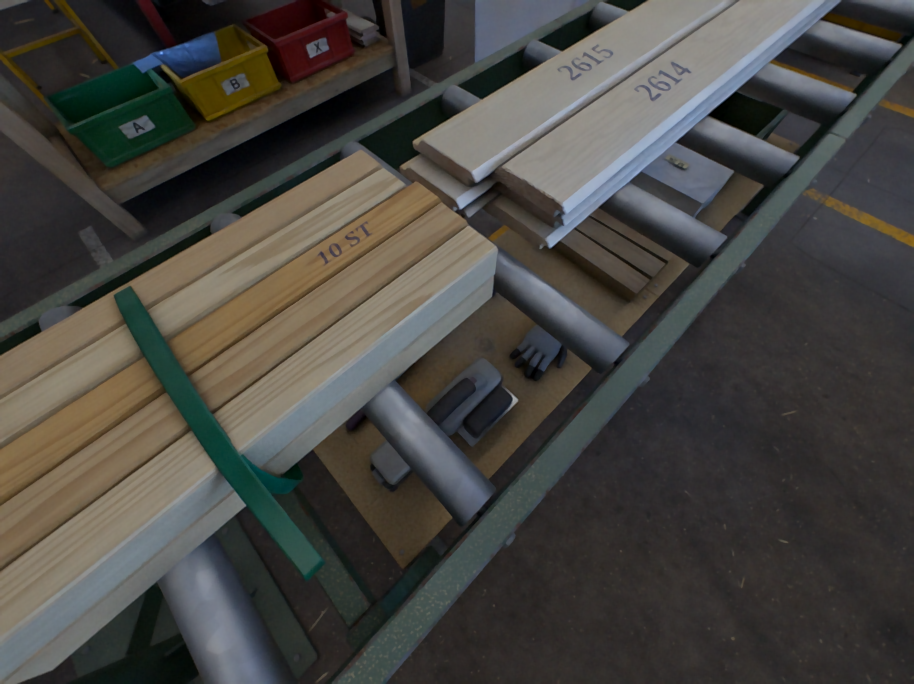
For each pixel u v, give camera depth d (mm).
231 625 281
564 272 1044
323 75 1684
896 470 1052
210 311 309
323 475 1083
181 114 1442
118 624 915
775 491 1034
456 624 909
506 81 717
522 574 955
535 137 445
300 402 268
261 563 970
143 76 1484
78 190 1303
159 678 733
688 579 941
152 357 277
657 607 915
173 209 1632
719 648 875
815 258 1418
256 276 323
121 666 685
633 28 554
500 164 426
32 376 283
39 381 279
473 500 314
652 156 492
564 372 899
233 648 273
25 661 236
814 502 1018
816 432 1108
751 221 467
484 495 317
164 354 278
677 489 1042
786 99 621
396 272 321
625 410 1154
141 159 1426
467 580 293
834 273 1383
